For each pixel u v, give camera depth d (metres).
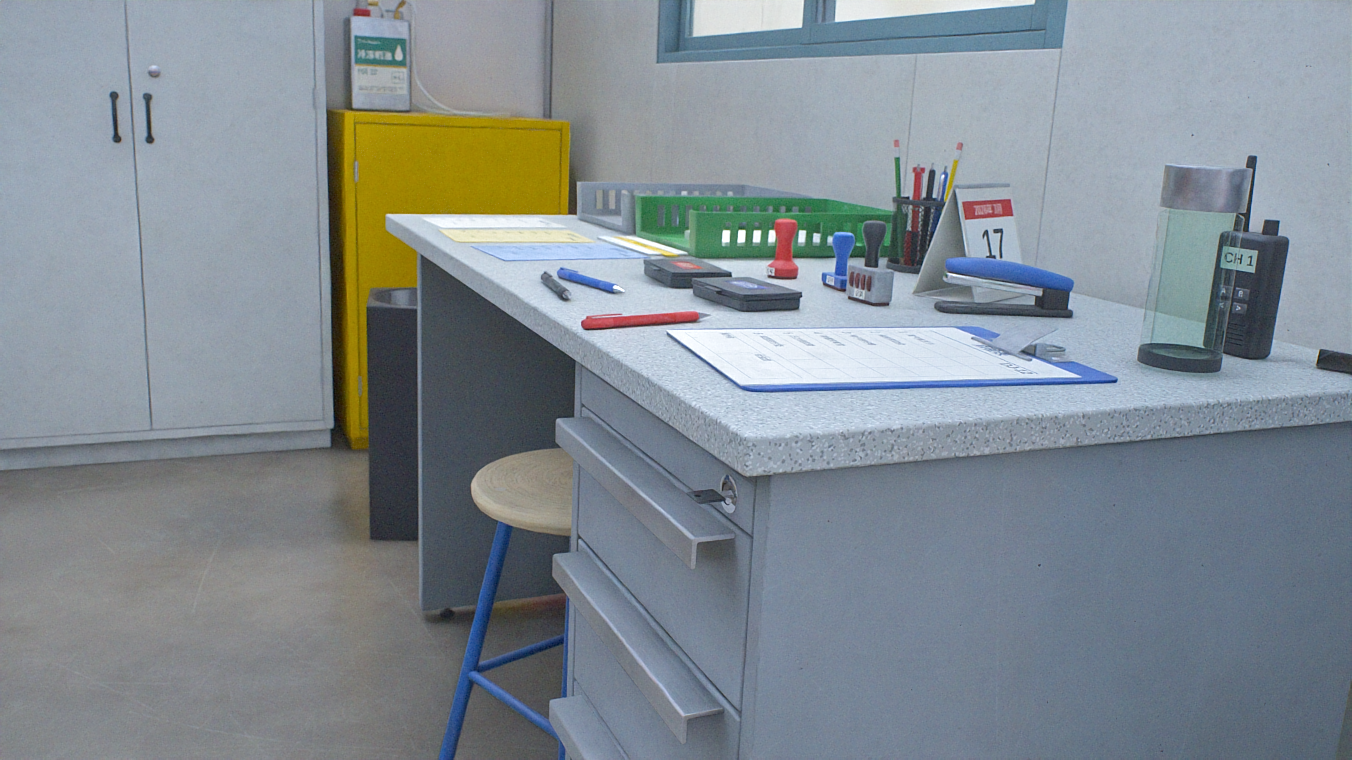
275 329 3.002
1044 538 0.889
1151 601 0.952
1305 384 0.973
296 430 3.104
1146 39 1.359
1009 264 1.237
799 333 1.071
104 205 2.779
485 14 3.437
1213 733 1.024
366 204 2.980
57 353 2.814
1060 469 0.878
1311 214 1.172
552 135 3.130
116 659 1.944
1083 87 1.456
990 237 1.342
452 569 2.135
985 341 1.060
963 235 1.301
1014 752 0.930
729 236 1.604
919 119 1.780
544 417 2.137
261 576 2.300
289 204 2.944
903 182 1.827
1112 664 0.952
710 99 2.467
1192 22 1.296
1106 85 1.420
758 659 0.809
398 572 2.350
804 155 2.110
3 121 2.658
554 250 1.602
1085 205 1.463
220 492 2.763
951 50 1.706
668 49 2.700
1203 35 1.284
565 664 1.449
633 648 0.952
